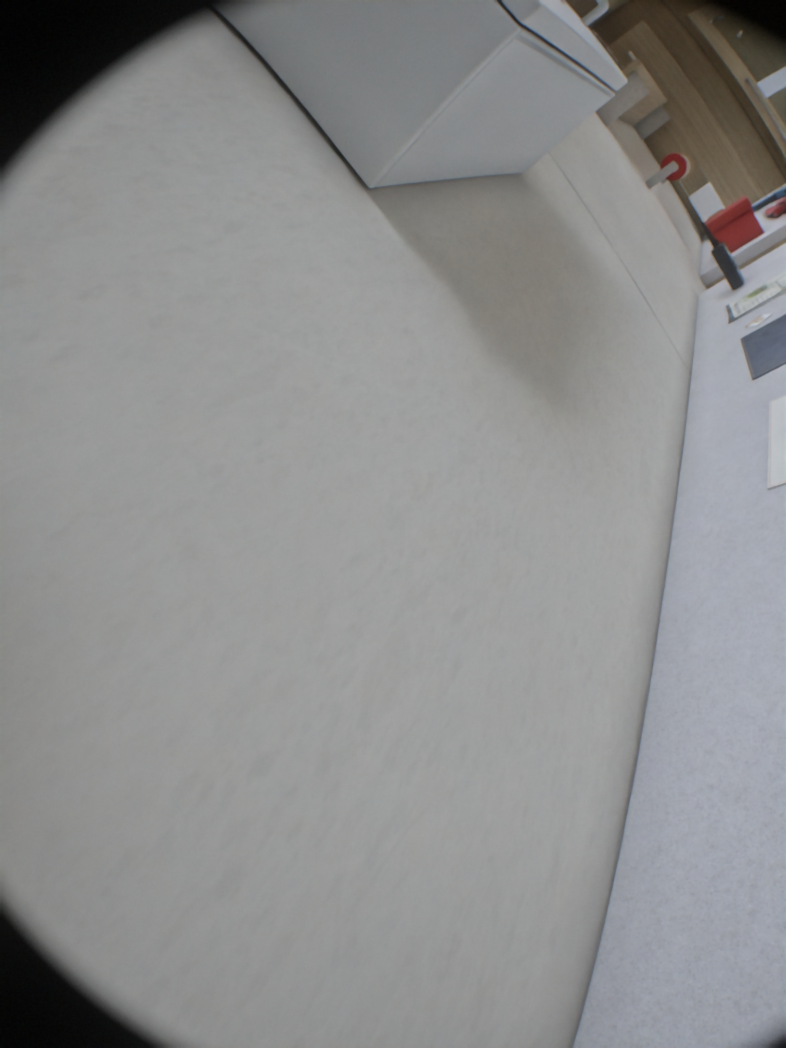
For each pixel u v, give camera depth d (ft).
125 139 0.725
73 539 0.524
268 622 0.658
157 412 0.641
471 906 0.721
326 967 0.549
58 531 0.515
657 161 8.217
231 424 0.716
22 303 0.549
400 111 1.037
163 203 0.746
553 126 1.707
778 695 1.040
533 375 1.471
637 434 1.950
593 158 3.602
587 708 1.101
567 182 2.673
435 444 1.035
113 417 0.597
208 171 0.837
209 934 0.481
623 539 1.528
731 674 1.168
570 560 1.263
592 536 1.391
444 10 0.883
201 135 0.851
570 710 1.055
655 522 1.767
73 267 0.610
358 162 1.136
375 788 0.684
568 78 1.319
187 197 0.785
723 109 10.118
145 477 0.604
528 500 1.218
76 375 0.577
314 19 0.961
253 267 0.842
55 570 0.501
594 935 0.878
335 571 0.759
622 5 9.454
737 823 0.885
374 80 1.013
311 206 1.011
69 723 0.465
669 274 3.969
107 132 0.702
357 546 0.804
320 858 0.597
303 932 0.548
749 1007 0.629
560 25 0.965
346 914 0.592
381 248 1.140
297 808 0.600
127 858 0.458
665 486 1.978
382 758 0.708
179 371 0.682
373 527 0.841
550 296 1.800
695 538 1.696
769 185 10.685
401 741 0.740
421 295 1.190
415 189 1.364
